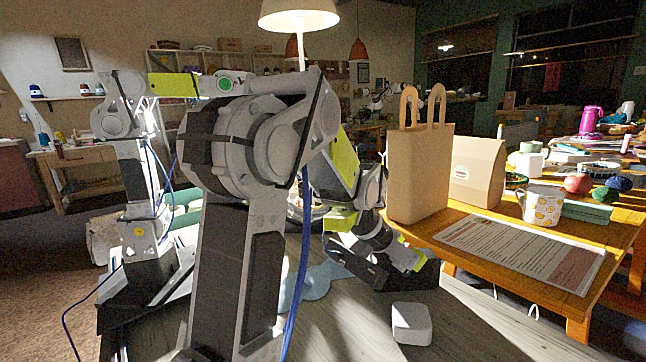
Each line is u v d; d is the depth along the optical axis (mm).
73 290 1794
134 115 462
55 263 2132
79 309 1617
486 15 5341
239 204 235
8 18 2994
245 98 181
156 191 545
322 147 241
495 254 600
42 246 2421
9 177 3033
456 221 765
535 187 751
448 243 654
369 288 553
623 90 4101
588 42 4203
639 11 3876
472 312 478
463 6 5642
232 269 197
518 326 444
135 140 481
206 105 191
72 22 3280
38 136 3320
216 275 205
